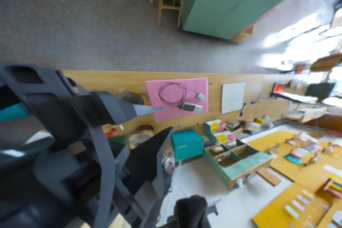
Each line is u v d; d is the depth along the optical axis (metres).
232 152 1.706
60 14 0.705
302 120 0.656
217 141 0.402
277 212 0.972
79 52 0.809
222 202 1.112
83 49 0.812
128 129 0.325
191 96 0.376
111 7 0.791
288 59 2.013
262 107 0.616
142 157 0.078
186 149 0.323
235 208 1.049
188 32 1.084
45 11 0.676
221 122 0.428
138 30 0.909
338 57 1.107
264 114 0.657
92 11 0.759
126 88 0.280
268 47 1.661
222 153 1.673
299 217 0.926
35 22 0.676
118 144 0.061
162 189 0.060
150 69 1.064
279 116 0.767
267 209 1.001
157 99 0.328
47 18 0.690
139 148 0.093
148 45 0.980
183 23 0.932
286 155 1.730
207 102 0.420
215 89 0.412
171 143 0.415
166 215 0.926
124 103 0.052
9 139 0.828
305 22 1.811
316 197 1.082
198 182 1.370
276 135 2.489
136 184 0.054
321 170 1.414
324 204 1.015
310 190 1.157
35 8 0.657
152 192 0.058
